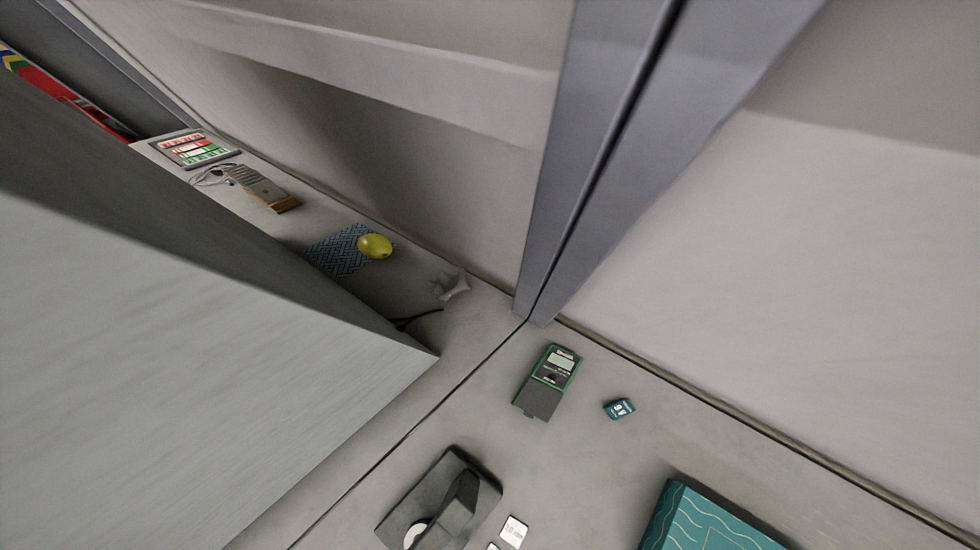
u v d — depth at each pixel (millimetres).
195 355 116
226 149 937
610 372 471
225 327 117
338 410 290
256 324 128
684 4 93
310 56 317
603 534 345
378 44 243
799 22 76
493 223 400
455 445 405
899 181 130
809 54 114
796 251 184
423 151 347
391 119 329
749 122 143
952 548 337
